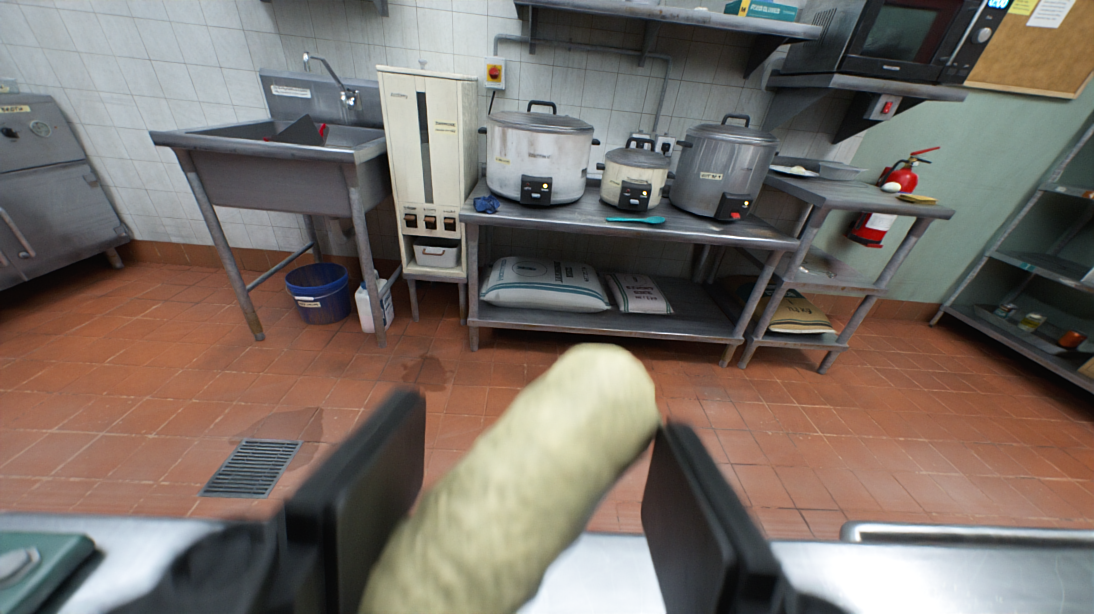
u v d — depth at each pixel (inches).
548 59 63.04
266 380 56.39
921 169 73.89
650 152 57.72
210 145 45.64
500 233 80.20
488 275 73.74
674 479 2.95
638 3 49.87
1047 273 72.27
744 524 2.26
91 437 45.64
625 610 7.31
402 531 2.97
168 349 60.08
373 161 55.57
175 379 54.86
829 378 70.39
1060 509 50.15
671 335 64.84
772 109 66.51
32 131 61.65
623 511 44.05
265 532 1.97
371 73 63.82
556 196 56.38
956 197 77.12
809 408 62.68
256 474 43.60
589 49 61.66
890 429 60.17
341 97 61.24
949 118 68.86
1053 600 8.23
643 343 74.54
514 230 79.87
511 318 63.95
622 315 68.40
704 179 57.51
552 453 3.02
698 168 57.67
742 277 78.43
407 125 53.28
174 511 39.33
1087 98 67.33
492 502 2.85
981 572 8.63
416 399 3.34
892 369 75.03
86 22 59.52
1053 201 77.85
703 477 2.65
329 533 2.13
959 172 74.31
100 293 71.39
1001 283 88.82
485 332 72.54
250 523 2.01
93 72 63.23
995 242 80.92
